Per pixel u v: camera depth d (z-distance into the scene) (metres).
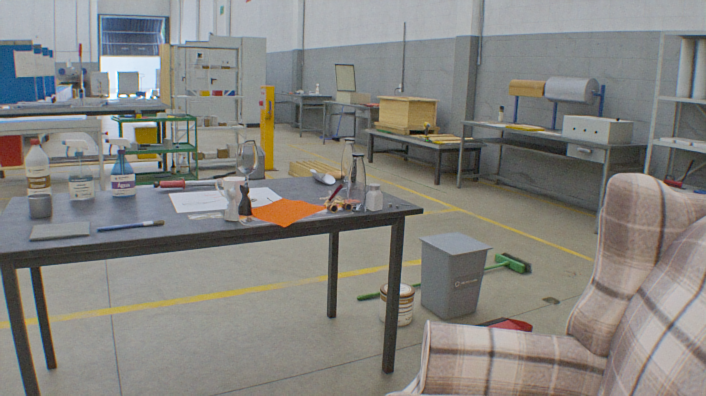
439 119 7.187
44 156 1.707
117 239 1.399
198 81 12.662
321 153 8.037
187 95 6.177
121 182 1.856
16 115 4.907
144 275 2.965
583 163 5.060
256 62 11.275
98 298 2.612
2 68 6.791
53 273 2.889
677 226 1.071
